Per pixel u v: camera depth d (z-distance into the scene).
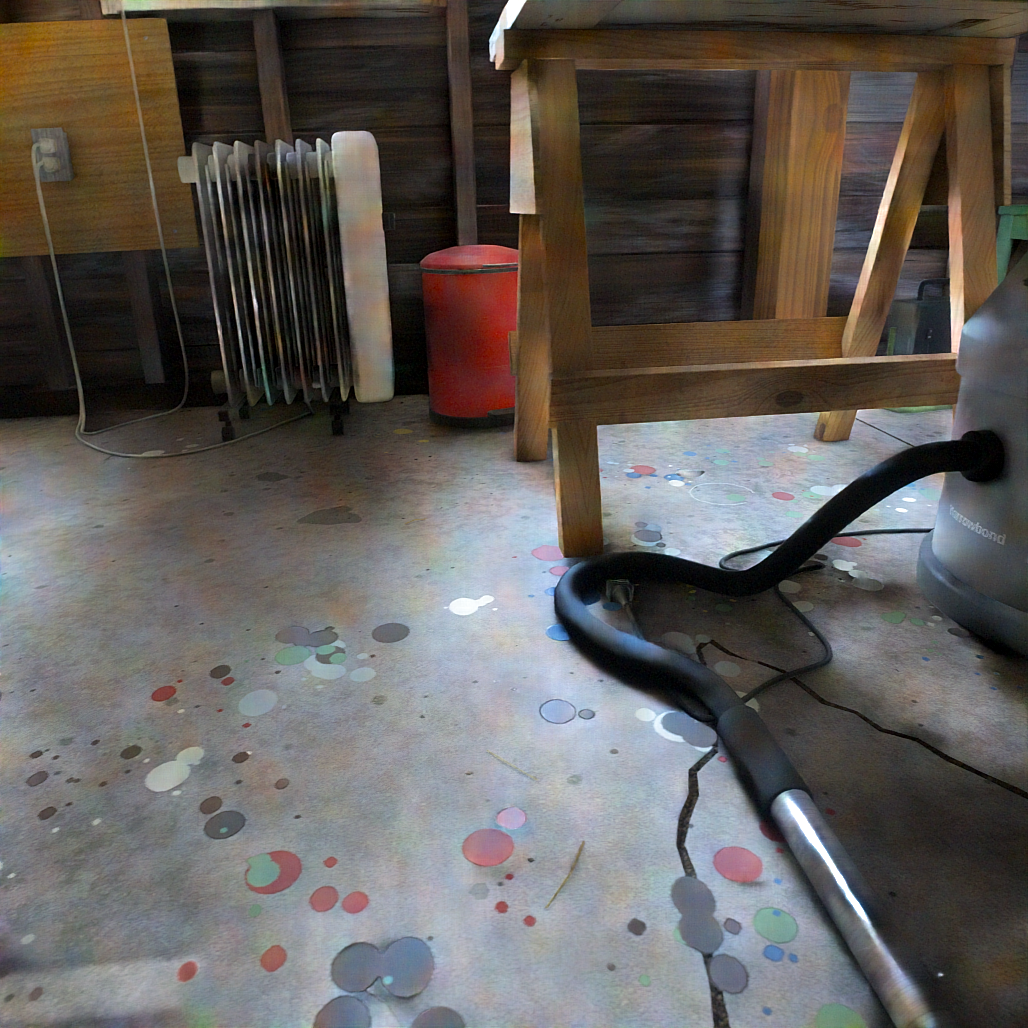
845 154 2.121
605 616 0.969
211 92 1.891
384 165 1.998
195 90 1.885
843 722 0.759
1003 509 0.767
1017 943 0.524
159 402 2.048
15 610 1.021
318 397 2.093
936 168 1.297
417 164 2.006
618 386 1.091
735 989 0.501
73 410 2.029
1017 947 0.521
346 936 0.549
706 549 1.144
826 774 0.691
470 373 1.742
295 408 2.020
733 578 0.949
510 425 1.807
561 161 1.089
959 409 0.840
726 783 0.685
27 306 2.015
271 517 1.310
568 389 1.083
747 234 2.152
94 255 1.991
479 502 1.349
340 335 1.716
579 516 1.128
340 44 1.887
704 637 0.912
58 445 1.763
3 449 1.747
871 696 0.797
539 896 0.578
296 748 0.746
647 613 0.973
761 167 2.032
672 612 0.973
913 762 0.701
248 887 0.592
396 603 1.015
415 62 1.921
